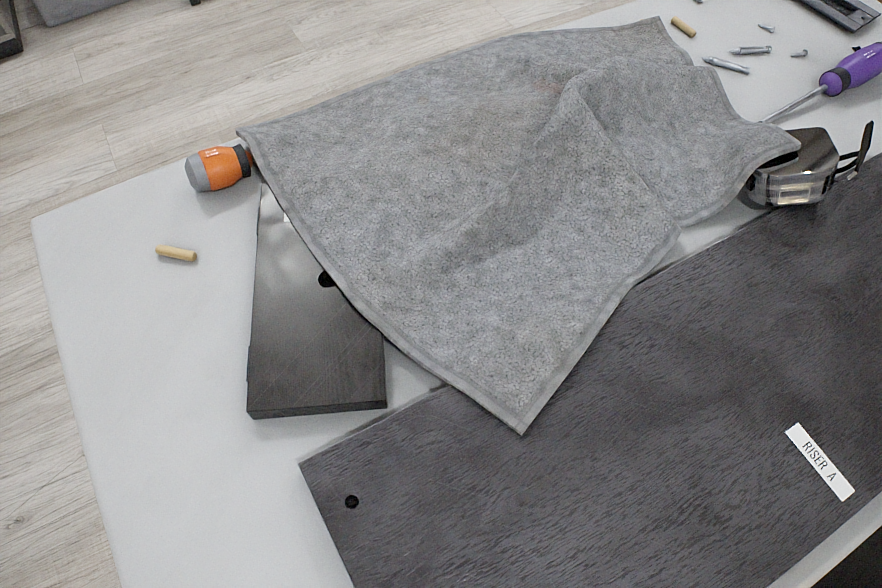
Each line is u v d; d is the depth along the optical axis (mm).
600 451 336
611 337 374
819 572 317
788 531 313
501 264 416
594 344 372
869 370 364
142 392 366
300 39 1718
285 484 339
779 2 606
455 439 339
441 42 1718
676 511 319
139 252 422
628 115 463
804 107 518
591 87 436
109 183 1419
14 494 1029
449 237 406
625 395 354
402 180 435
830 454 336
